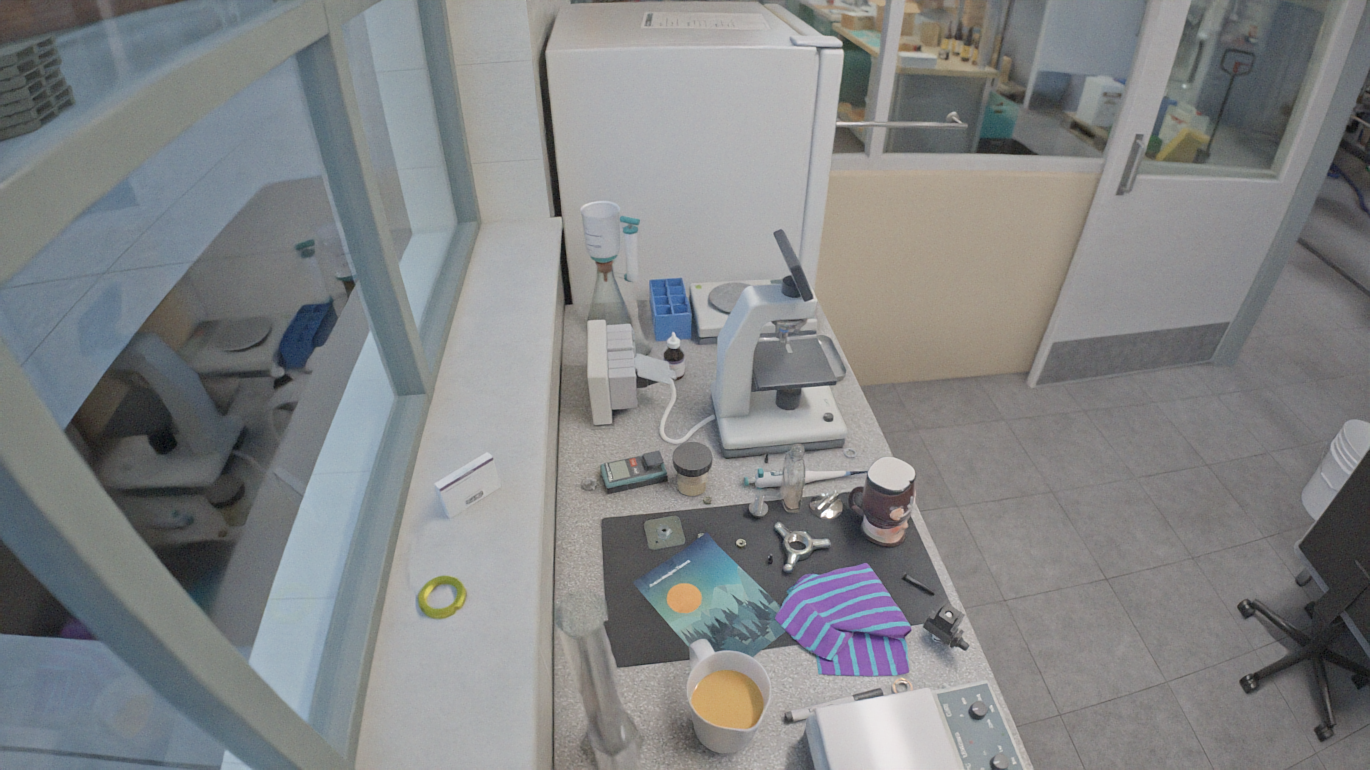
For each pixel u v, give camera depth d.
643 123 1.381
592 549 1.054
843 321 2.580
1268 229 2.519
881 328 2.630
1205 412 2.716
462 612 0.677
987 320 2.688
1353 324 3.383
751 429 1.210
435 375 0.969
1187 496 2.327
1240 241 2.527
